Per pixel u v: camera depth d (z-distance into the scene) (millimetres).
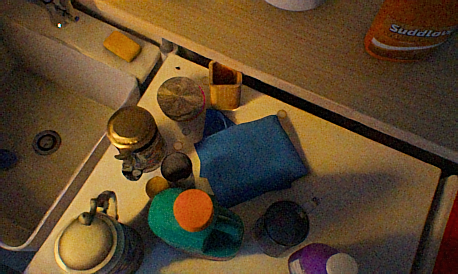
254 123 900
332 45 517
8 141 1350
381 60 509
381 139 1060
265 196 871
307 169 894
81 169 998
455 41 519
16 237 1068
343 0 542
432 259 828
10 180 1303
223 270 815
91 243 640
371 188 879
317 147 913
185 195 580
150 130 764
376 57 503
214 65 869
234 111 945
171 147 911
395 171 894
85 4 1174
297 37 522
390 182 885
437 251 834
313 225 849
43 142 1346
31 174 1310
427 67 505
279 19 532
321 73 502
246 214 856
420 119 480
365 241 839
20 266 1753
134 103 1122
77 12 1163
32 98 1408
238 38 521
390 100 489
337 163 899
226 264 820
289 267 797
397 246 836
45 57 1268
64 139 1354
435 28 439
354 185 881
